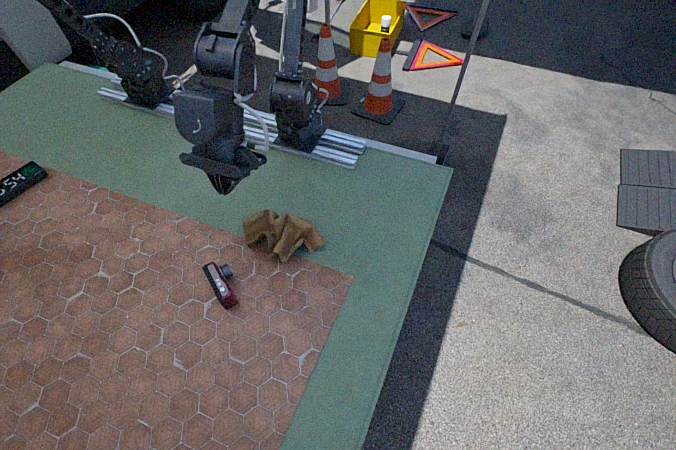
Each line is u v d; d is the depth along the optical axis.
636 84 2.360
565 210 1.807
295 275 0.776
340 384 0.654
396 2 2.690
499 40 2.696
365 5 2.682
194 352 0.690
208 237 0.837
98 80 1.204
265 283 0.767
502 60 2.550
